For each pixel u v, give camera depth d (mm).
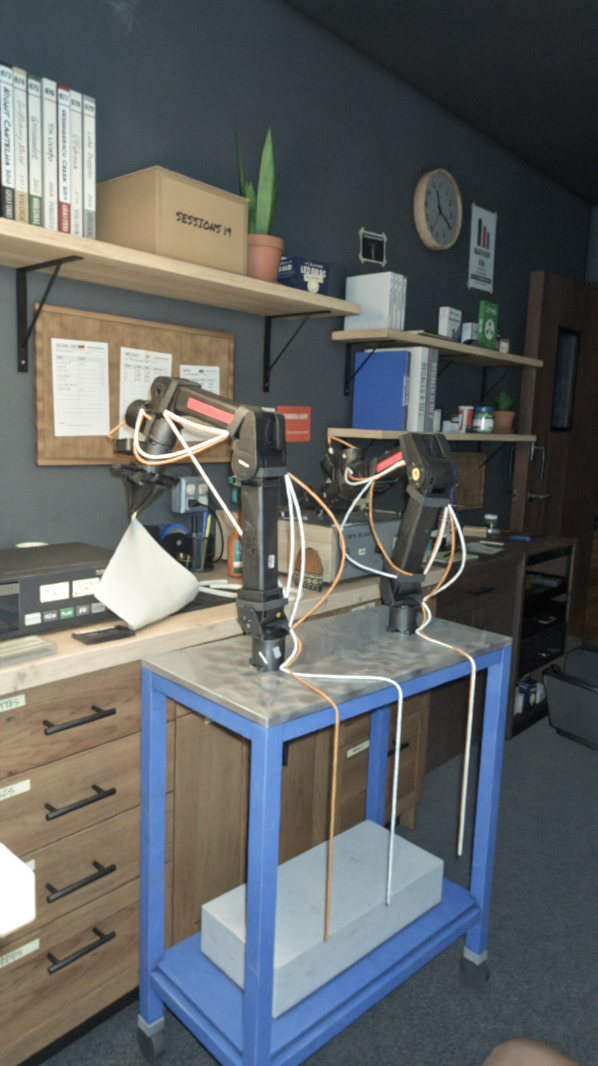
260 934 1144
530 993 1668
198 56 2030
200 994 1348
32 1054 1337
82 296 1863
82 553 1555
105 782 1380
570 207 3905
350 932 1417
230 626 1538
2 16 1631
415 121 2801
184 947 1466
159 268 1668
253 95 2193
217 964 1416
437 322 3093
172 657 1352
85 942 1403
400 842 1687
